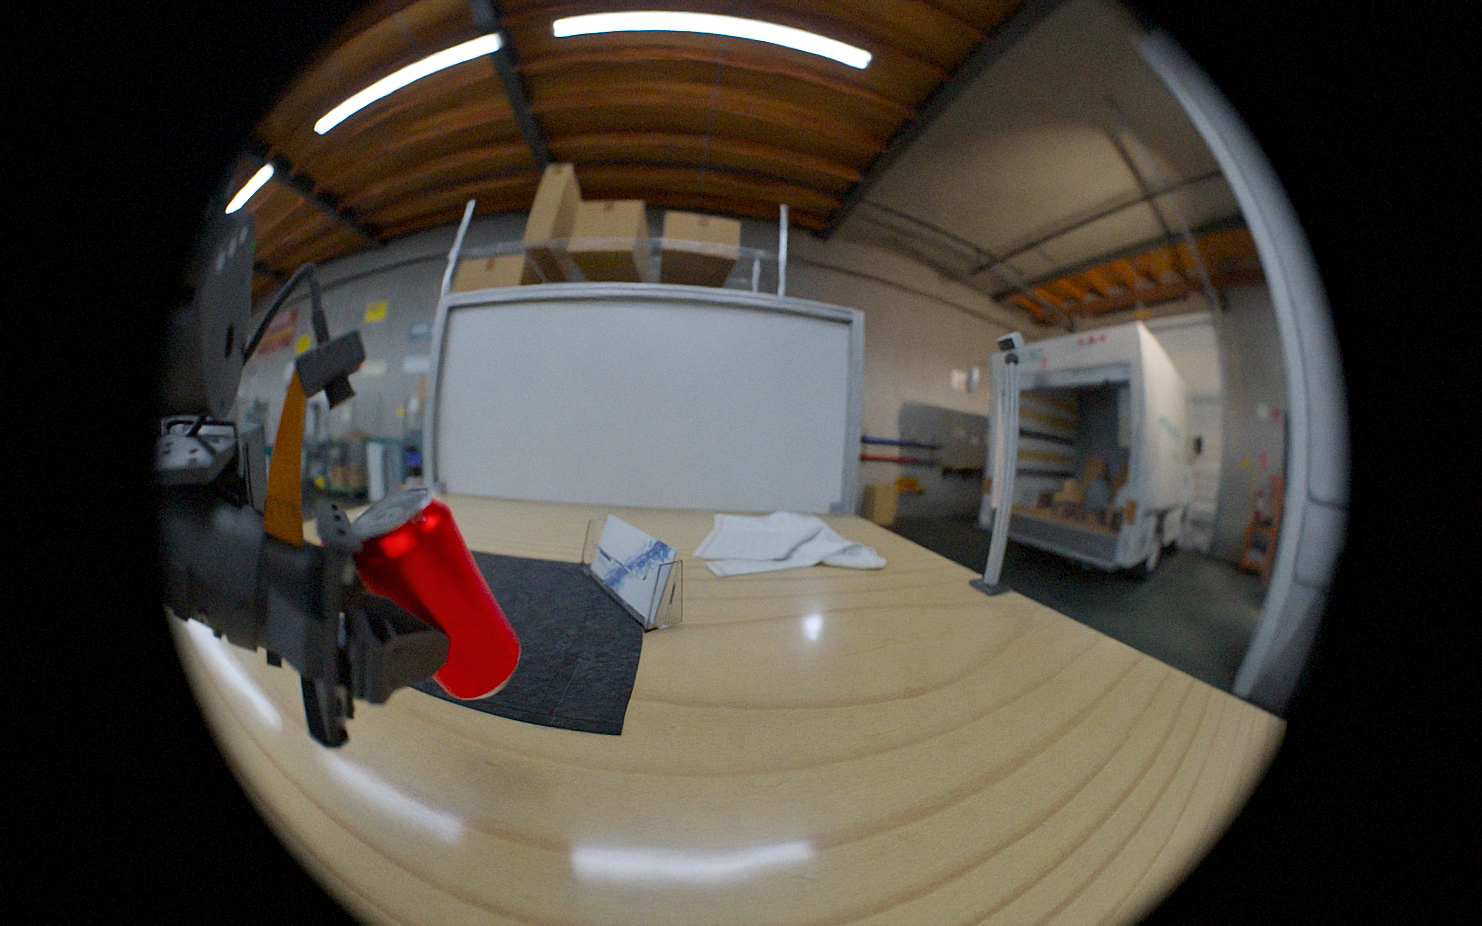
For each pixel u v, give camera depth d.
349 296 3.036
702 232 1.279
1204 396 2.135
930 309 5.232
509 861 0.075
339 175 1.186
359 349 0.083
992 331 5.583
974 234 3.831
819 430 1.177
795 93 2.166
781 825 0.141
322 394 3.072
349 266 2.802
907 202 3.551
